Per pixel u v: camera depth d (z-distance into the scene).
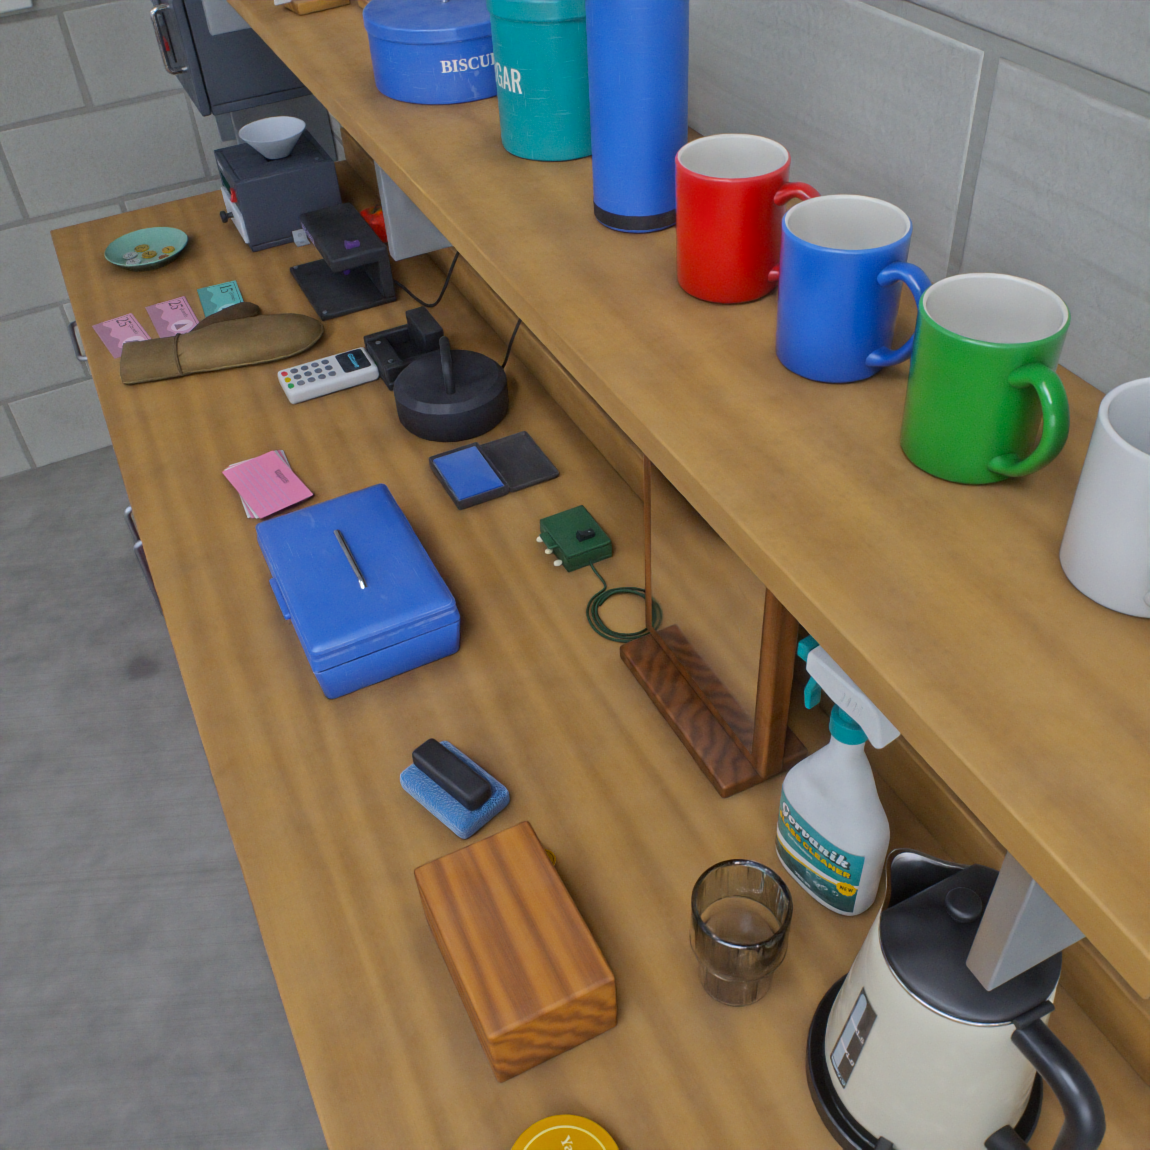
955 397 0.610
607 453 1.503
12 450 3.050
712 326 0.791
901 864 0.808
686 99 0.853
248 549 1.418
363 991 0.973
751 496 0.650
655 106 0.833
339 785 1.139
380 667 1.221
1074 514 0.567
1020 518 0.624
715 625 1.065
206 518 1.469
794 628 0.960
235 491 1.509
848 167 0.873
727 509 0.643
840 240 0.737
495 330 1.772
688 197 0.769
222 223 2.129
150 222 2.150
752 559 0.633
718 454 0.681
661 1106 0.888
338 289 1.889
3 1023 1.913
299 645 1.289
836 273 0.673
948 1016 0.715
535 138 1.002
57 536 2.887
